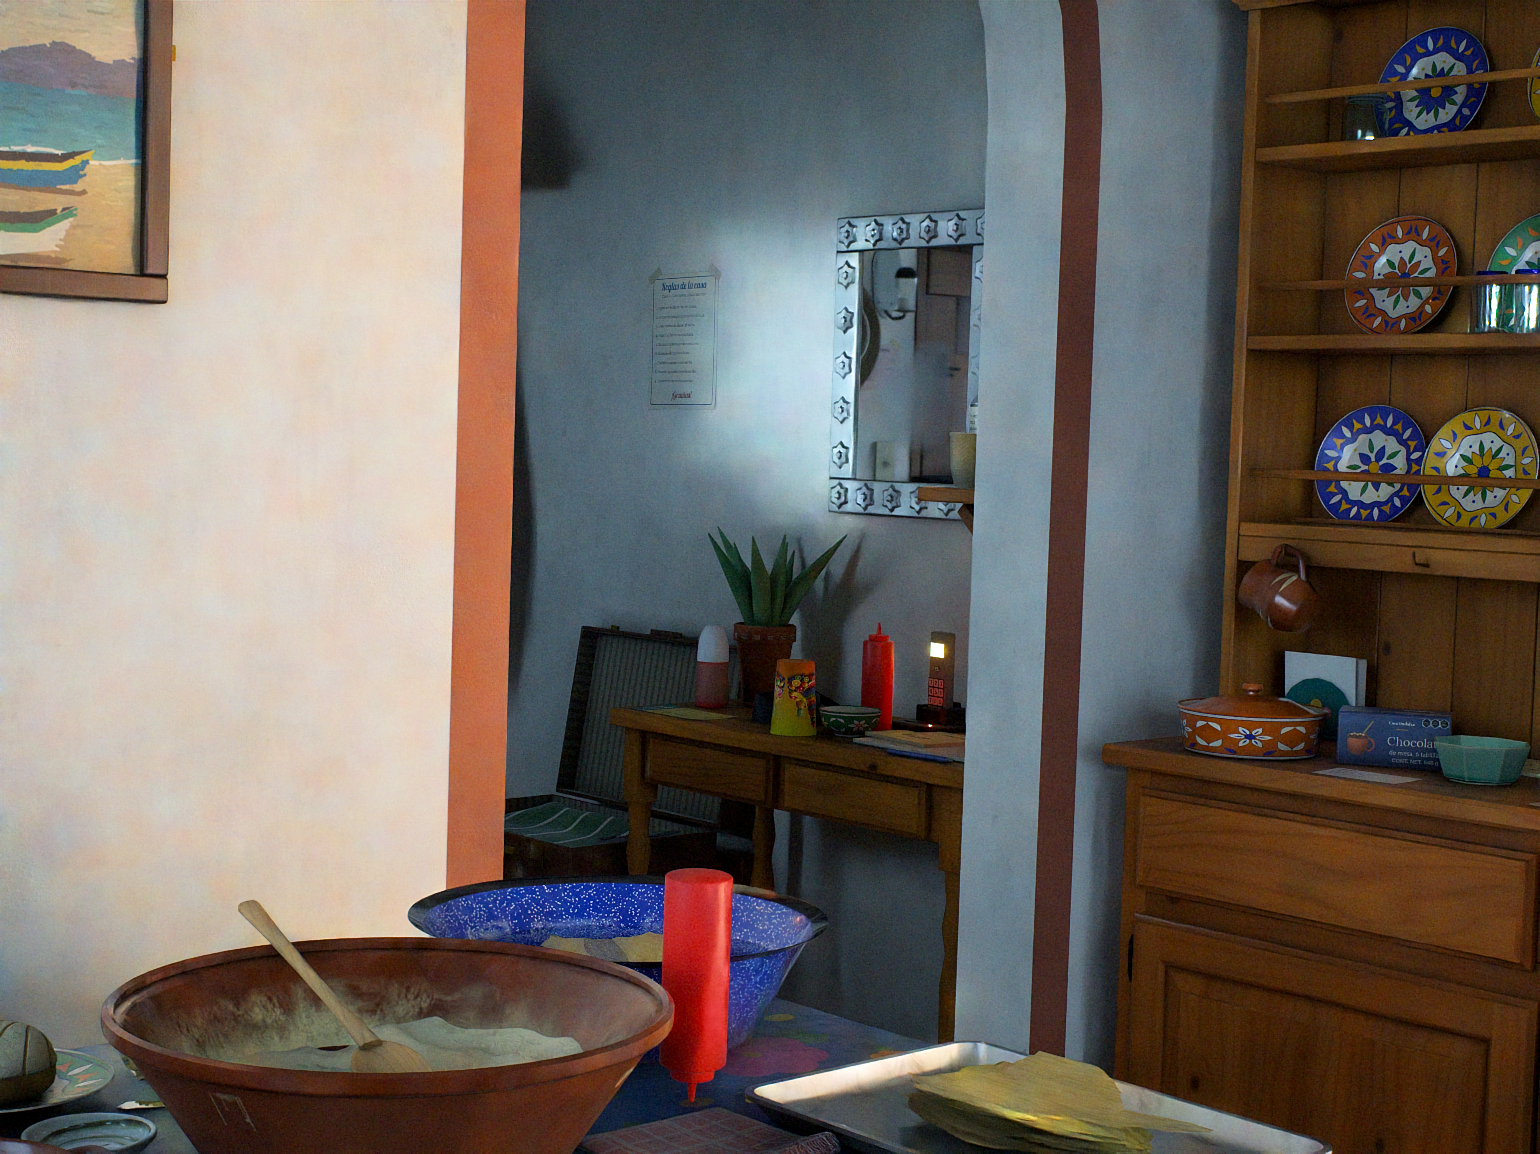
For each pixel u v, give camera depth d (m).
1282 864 3.179
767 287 4.594
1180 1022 3.314
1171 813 3.320
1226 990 3.259
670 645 4.813
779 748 3.953
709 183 4.720
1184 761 3.271
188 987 1.770
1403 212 3.498
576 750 4.975
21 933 2.346
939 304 4.229
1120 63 3.396
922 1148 1.803
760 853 4.506
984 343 3.446
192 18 2.407
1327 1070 3.130
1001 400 3.422
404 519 2.620
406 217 2.596
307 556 2.539
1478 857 2.956
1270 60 3.486
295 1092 1.492
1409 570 3.288
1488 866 2.945
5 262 2.280
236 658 2.489
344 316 2.551
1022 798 3.403
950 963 3.698
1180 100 3.494
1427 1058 3.016
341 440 2.558
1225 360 3.608
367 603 2.594
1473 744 3.166
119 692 2.401
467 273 2.655
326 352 2.539
